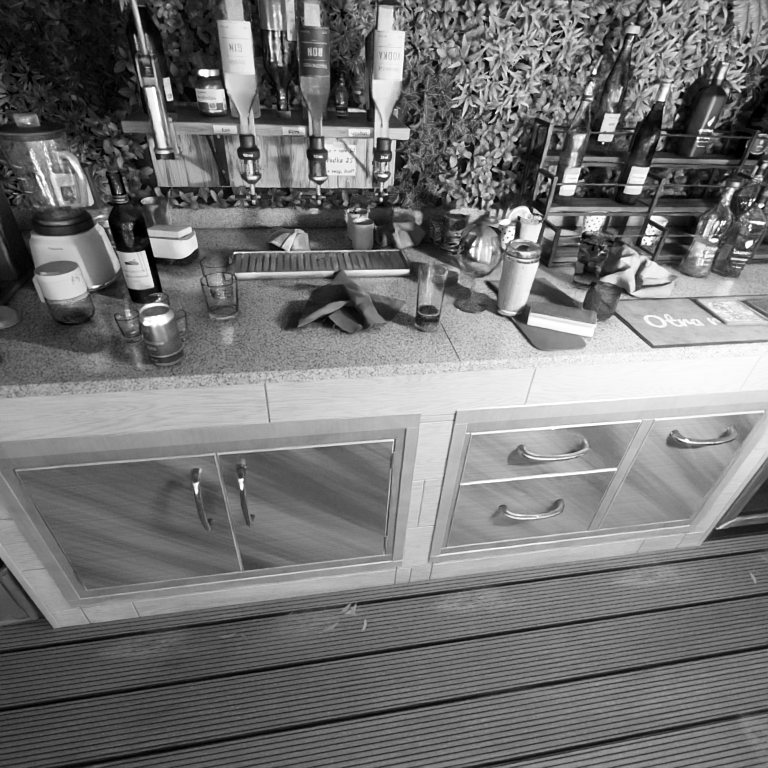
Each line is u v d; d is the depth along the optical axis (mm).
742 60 1551
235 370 967
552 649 1463
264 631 1463
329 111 1441
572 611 1563
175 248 1306
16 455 1024
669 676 1419
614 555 1731
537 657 1442
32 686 1315
